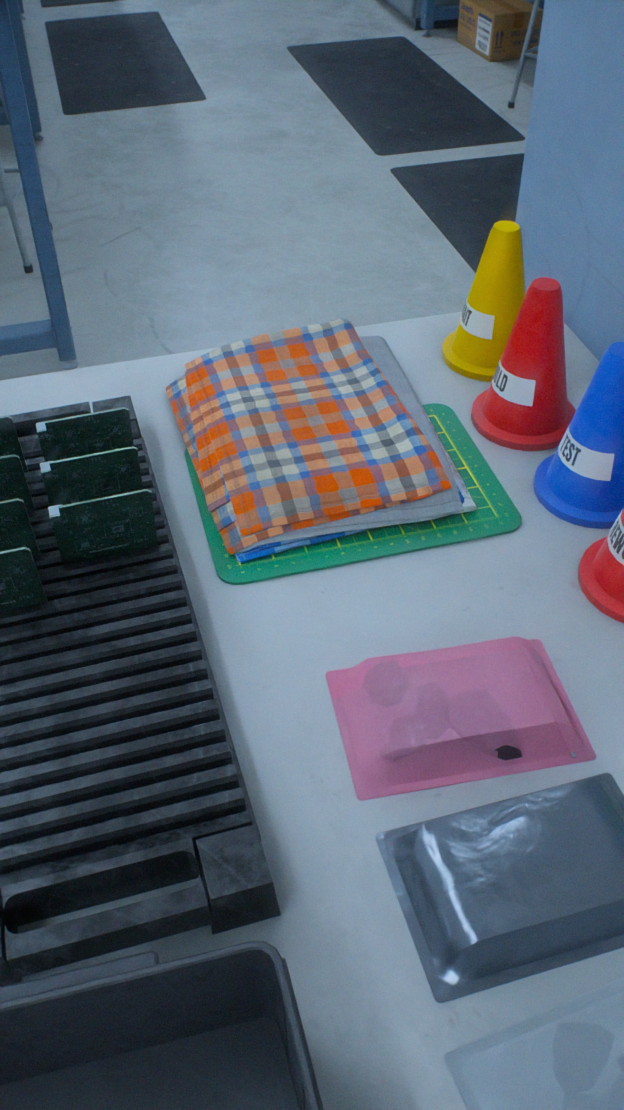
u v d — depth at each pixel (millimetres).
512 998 481
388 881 529
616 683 627
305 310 2696
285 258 2929
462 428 828
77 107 3934
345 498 727
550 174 977
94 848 523
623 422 697
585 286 952
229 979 426
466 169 3389
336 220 3119
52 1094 440
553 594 686
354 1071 457
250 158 3518
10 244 3036
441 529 734
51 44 4626
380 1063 459
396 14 4928
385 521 726
